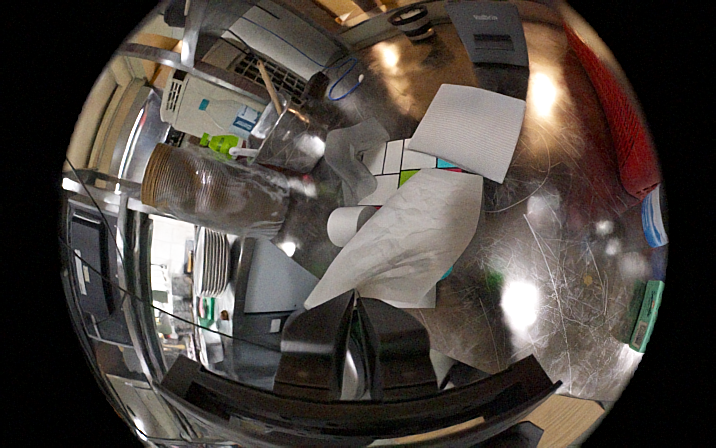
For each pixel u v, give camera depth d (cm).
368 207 27.4
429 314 23.6
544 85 15.1
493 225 20.6
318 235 39.2
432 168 25.5
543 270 15.7
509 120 19.1
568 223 14.1
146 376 23.3
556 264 14.6
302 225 43.1
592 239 11.4
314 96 54.0
